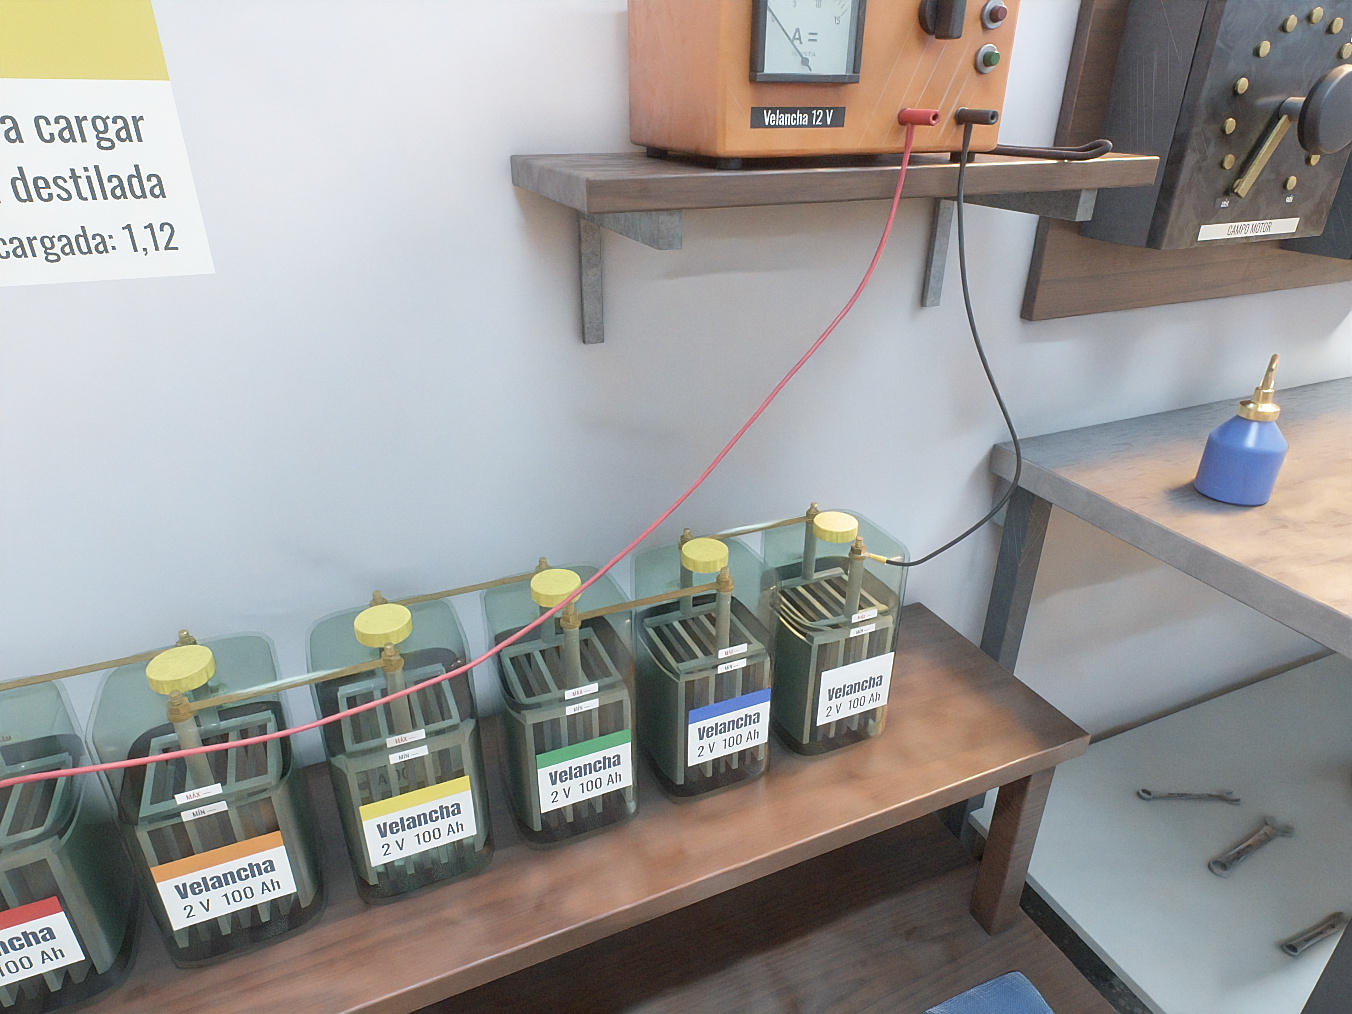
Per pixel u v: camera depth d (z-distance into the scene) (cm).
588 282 81.3
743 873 80.8
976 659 109.2
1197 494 100.5
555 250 79.9
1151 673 157.4
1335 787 144.2
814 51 60.0
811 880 116.7
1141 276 110.1
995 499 118.8
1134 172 76.6
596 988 102.6
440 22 68.6
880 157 74.5
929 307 100.9
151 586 77.6
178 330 70.0
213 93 64.5
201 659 65.5
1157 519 94.6
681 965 105.3
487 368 82.0
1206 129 89.1
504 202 76.3
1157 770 147.3
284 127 67.2
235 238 69.0
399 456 82.0
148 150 64.1
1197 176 91.3
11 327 65.4
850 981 103.6
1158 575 144.8
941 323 102.6
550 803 78.4
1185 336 121.9
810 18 58.9
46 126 61.2
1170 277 112.4
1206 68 85.8
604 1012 99.9
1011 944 108.3
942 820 149.0
